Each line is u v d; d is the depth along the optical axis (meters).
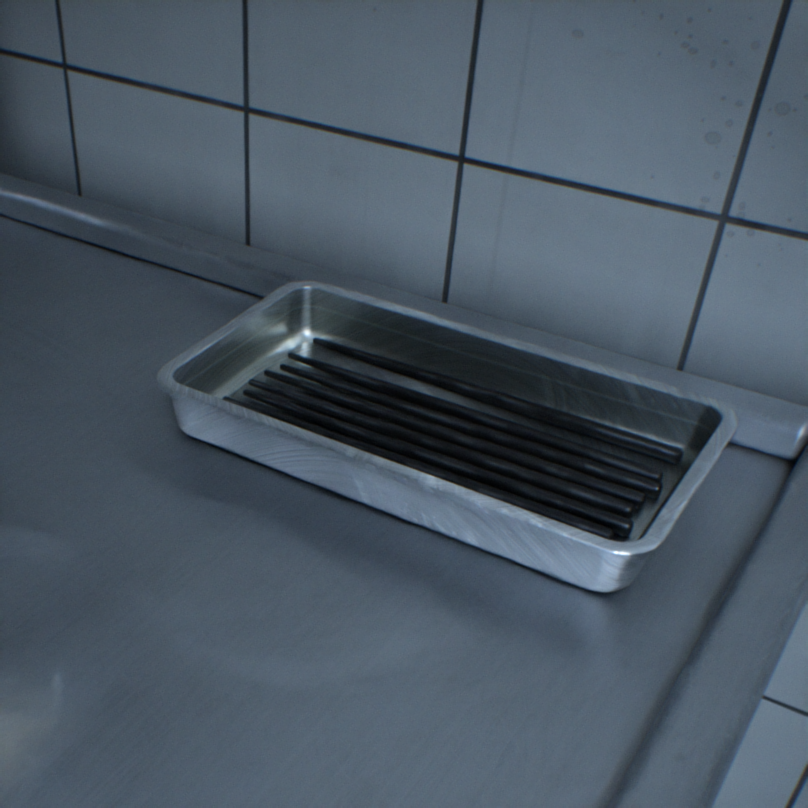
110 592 0.500
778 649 0.450
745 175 0.559
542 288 0.654
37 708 0.446
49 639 0.476
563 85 0.584
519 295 0.665
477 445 0.576
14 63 0.784
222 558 0.519
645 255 0.609
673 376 0.608
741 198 0.566
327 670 0.464
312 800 0.412
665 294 0.615
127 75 0.735
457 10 0.593
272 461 0.565
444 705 0.449
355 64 0.642
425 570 0.514
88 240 0.777
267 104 0.689
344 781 0.419
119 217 0.762
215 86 0.702
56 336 0.679
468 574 0.512
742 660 0.440
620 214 0.605
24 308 0.706
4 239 0.785
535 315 0.666
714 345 0.616
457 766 0.425
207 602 0.495
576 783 0.420
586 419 0.593
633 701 0.452
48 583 0.504
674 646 0.477
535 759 0.428
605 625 0.487
